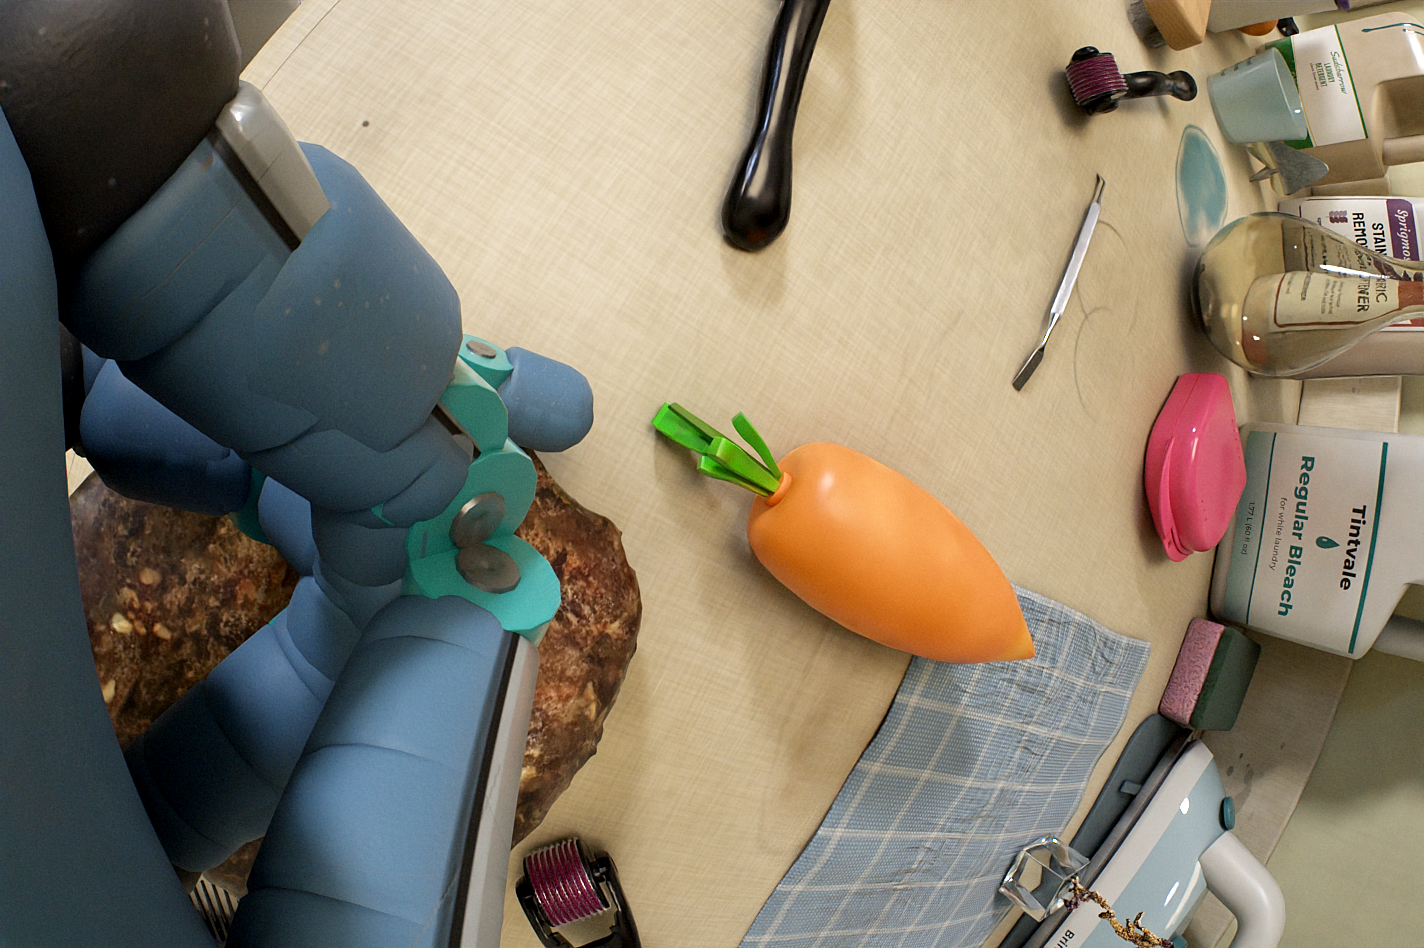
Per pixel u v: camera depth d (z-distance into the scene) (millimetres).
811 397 161
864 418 168
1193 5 200
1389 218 236
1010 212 188
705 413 149
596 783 145
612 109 130
